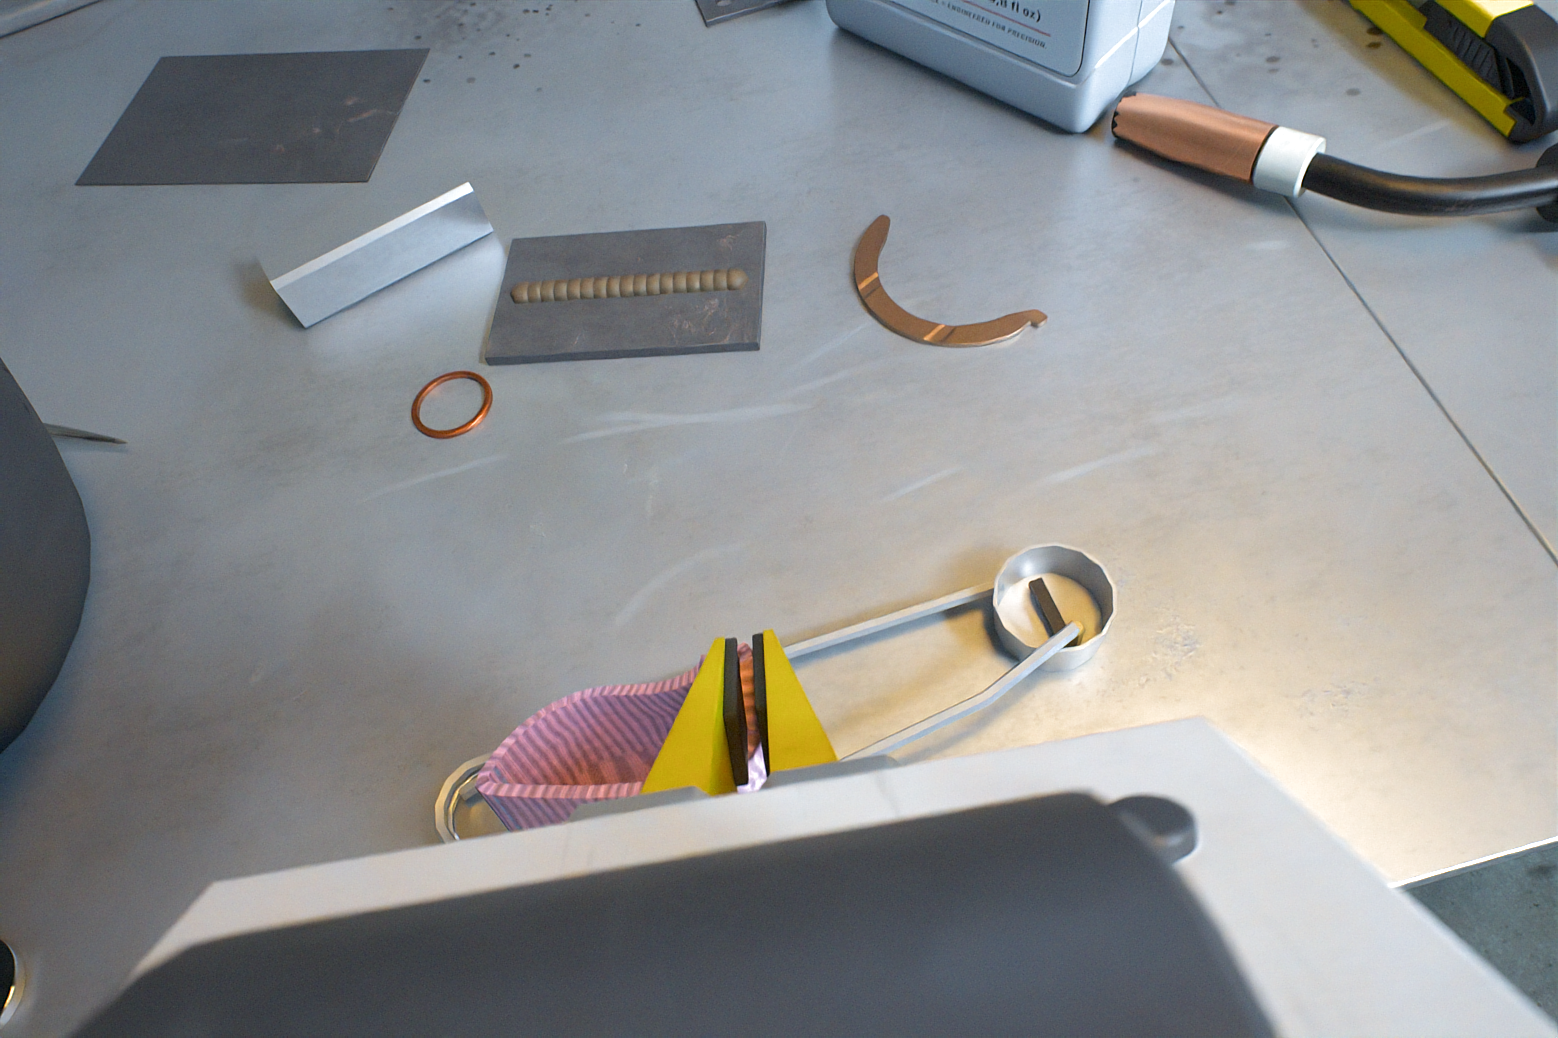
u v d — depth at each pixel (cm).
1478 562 28.9
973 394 33.9
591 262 38.5
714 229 38.7
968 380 34.2
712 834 7.5
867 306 36.2
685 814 7.8
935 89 42.2
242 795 29.4
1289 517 30.3
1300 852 6.2
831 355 35.5
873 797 7.7
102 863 28.8
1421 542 29.4
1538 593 28.2
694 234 38.6
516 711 29.8
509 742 18.5
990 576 30.4
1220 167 36.6
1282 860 6.2
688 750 11.9
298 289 37.4
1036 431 32.9
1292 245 35.7
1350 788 26.1
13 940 27.9
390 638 31.5
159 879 28.4
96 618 33.1
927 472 32.5
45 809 29.8
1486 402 31.6
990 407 33.6
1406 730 26.7
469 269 39.7
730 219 39.6
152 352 39.2
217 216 43.1
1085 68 37.0
